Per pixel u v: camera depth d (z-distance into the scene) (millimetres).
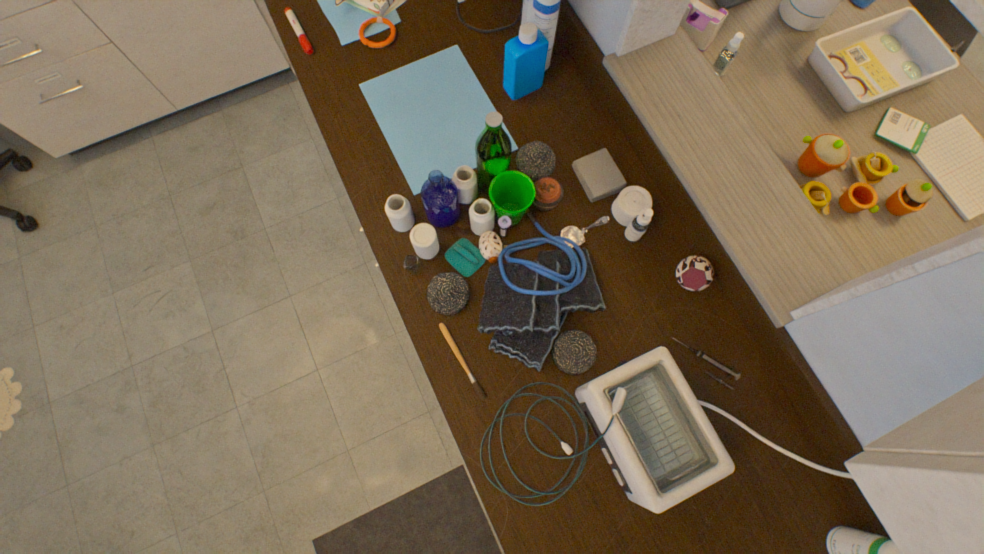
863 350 727
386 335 1855
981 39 2254
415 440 1746
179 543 1650
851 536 795
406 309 962
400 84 1109
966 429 295
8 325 1868
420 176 1042
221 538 1654
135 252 1954
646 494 737
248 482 1706
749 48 1130
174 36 1745
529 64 1008
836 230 998
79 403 1784
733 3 1151
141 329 1863
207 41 1818
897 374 687
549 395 914
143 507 1682
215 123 2126
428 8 1177
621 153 1062
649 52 993
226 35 1831
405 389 1797
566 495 864
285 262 1940
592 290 930
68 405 1782
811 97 1091
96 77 1748
